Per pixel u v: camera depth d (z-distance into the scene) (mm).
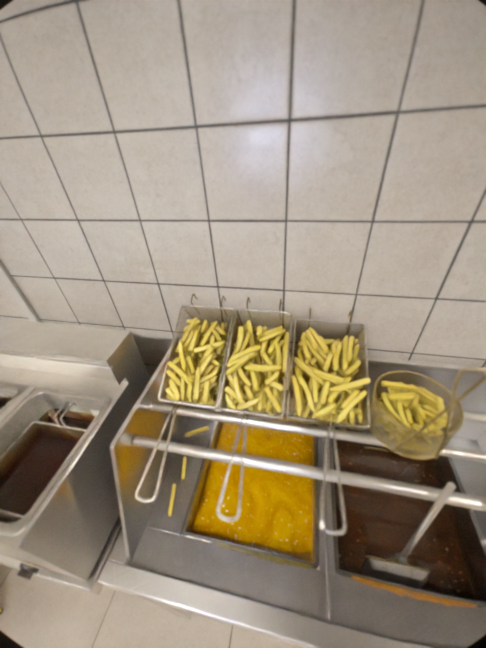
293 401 1045
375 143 546
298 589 699
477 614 642
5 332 837
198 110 571
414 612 656
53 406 836
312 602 680
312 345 748
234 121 570
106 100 595
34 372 875
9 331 840
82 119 627
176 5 485
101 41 536
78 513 658
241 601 671
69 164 696
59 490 597
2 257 944
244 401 709
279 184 626
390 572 743
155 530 816
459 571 800
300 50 487
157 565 753
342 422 700
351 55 479
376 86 496
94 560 730
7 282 990
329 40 473
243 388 746
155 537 802
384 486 600
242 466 549
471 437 968
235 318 798
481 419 710
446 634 621
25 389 816
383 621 648
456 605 660
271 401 686
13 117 655
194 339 794
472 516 799
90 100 600
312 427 714
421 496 586
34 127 659
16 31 550
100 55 549
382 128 530
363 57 477
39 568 744
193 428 1075
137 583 708
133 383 843
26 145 689
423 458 630
